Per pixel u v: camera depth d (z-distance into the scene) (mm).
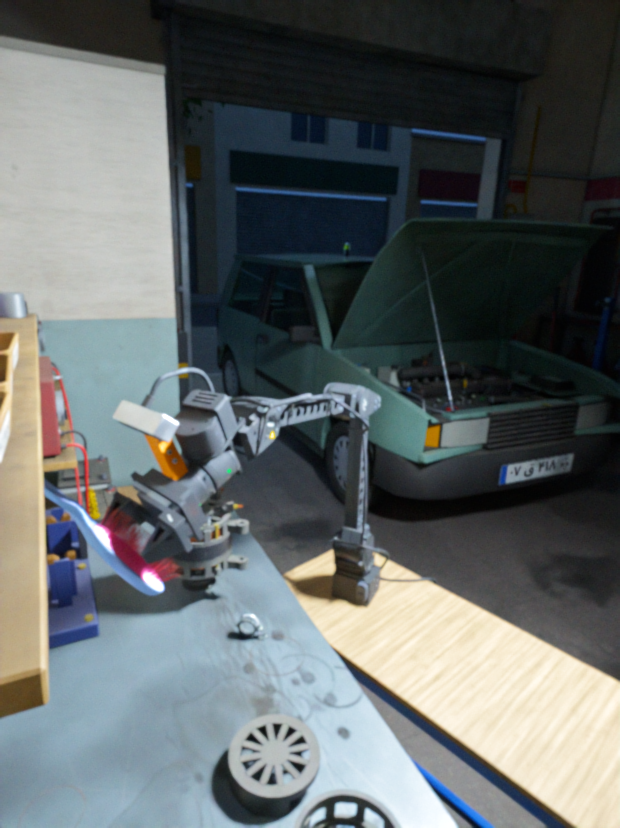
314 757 739
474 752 988
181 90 3765
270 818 696
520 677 1155
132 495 2272
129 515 707
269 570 1201
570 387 3612
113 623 1026
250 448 737
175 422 625
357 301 3176
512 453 2959
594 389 3542
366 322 3386
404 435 2811
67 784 732
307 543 3013
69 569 1003
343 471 3411
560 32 4997
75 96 1917
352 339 3479
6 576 272
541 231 3167
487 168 5229
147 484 680
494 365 4124
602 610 2552
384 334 3568
